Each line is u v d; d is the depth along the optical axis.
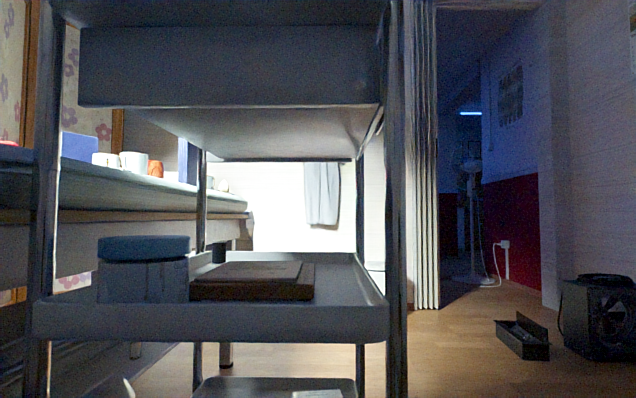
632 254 1.744
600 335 1.441
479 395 1.128
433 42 2.229
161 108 0.398
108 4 0.333
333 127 0.481
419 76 2.274
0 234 0.411
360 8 0.338
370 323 0.304
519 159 2.791
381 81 0.377
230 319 0.307
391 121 0.334
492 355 1.454
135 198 0.640
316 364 1.361
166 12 0.345
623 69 1.799
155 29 0.369
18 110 1.430
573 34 2.170
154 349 0.900
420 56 2.263
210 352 1.479
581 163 2.100
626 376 1.265
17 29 1.390
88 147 1.154
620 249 1.816
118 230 0.639
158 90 0.365
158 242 0.343
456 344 1.578
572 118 2.178
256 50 0.365
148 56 0.367
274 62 0.364
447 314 2.064
